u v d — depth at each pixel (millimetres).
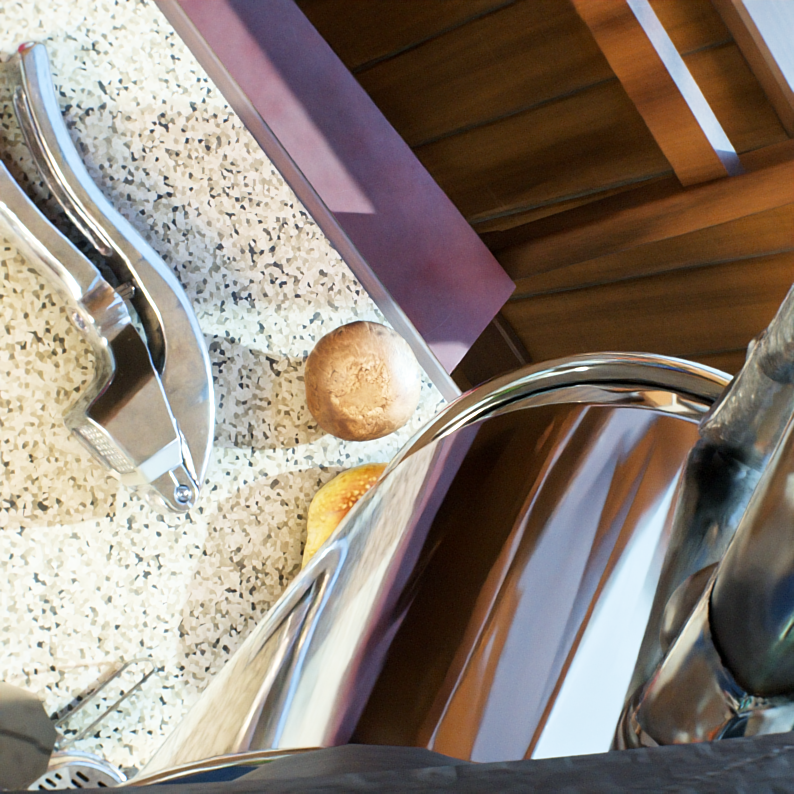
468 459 163
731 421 153
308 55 881
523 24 1120
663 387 208
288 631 123
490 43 1161
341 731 93
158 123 508
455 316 941
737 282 1168
